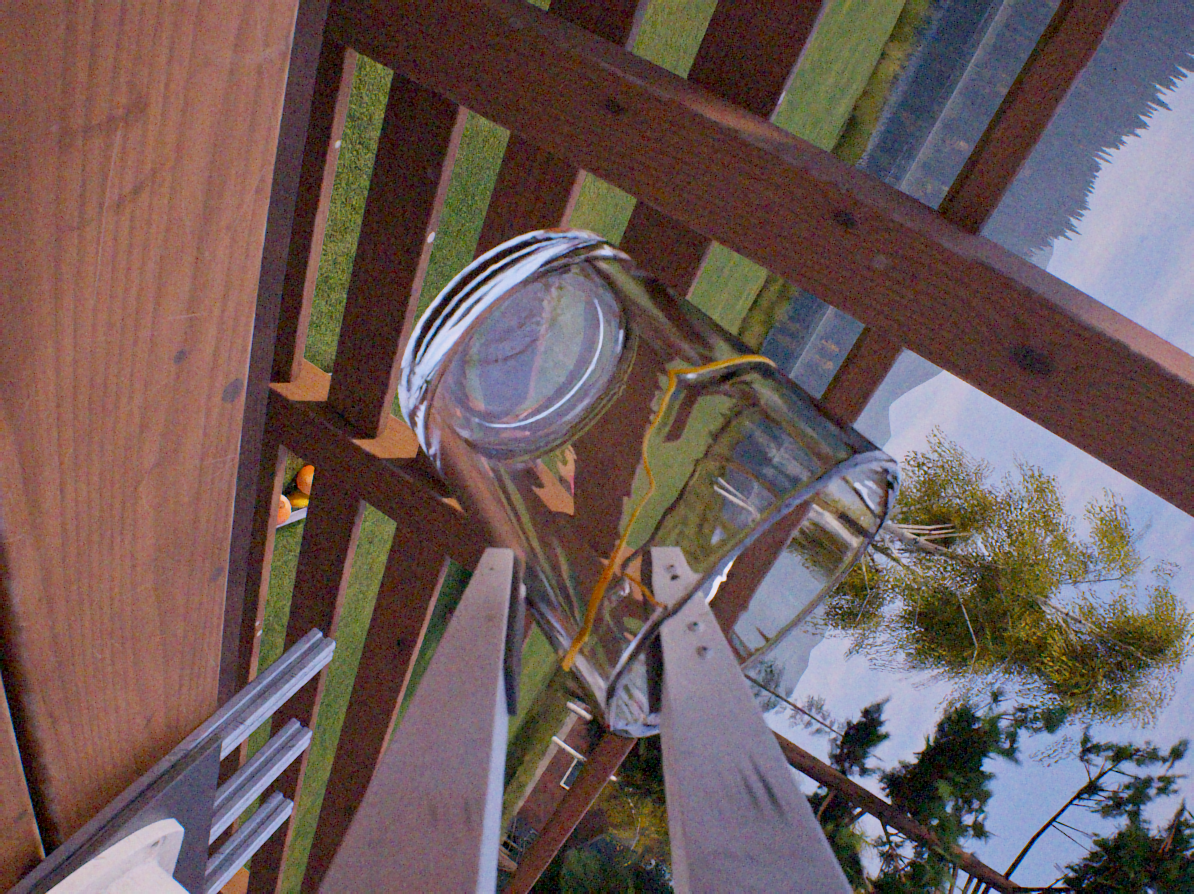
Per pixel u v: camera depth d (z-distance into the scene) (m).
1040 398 0.621
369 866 0.111
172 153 0.244
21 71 0.186
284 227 0.803
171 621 0.393
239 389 0.344
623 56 0.692
